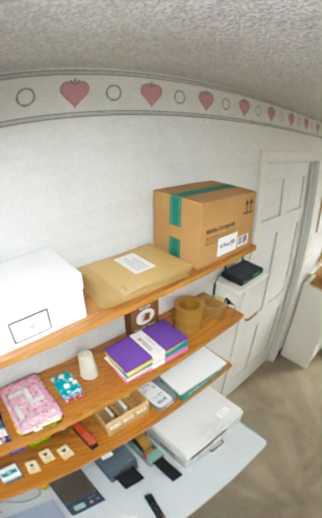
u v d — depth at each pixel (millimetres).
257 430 1992
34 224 673
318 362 2630
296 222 1990
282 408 2169
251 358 2362
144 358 845
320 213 2108
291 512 1219
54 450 834
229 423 1258
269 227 1660
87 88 615
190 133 905
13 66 433
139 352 868
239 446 1243
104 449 869
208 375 1151
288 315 2421
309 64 415
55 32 298
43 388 745
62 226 731
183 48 448
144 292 713
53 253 663
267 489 1460
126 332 1017
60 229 730
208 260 845
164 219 873
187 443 1146
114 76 646
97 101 650
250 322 1992
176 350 921
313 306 2353
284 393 2324
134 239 918
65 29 293
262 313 2097
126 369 802
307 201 1957
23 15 206
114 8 241
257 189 1310
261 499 1387
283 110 1246
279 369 2611
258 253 1703
